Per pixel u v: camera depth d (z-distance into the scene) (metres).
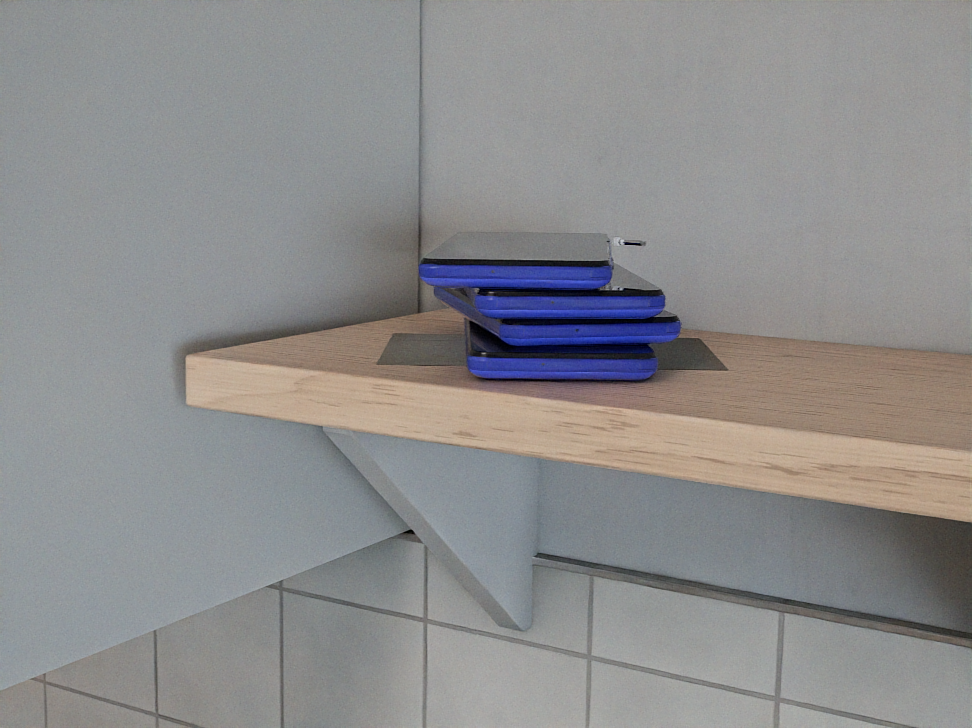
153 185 0.607
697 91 0.686
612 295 0.546
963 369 0.593
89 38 0.570
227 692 0.883
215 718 0.891
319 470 0.722
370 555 0.812
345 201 0.719
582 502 0.747
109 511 0.603
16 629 0.567
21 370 0.557
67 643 0.591
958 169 0.629
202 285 0.638
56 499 0.578
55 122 0.560
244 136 0.652
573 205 0.728
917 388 0.548
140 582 0.623
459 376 0.559
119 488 0.607
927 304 0.643
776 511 0.693
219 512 0.661
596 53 0.711
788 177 0.669
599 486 0.741
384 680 0.819
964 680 0.648
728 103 0.679
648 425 0.496
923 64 0.631
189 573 0.648
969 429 0.474
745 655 0.701
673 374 0.571
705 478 0.487
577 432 0.511
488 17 0.739
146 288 0.609
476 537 0.707
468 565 0.703
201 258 0.636
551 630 0.757
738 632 0.702
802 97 0.660
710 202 0.690
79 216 0.574
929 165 0.635
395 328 0.687
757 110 0.672
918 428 0.474
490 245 0.605
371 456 0.627
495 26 0.738
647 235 0.709
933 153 0.633
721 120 0.682
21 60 0.543
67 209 0.569
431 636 0.798
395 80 0.744
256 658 0.867
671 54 0.691
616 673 0.740
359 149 0.724
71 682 0.955
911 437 0.460
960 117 0.626
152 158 0.605
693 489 0.714
